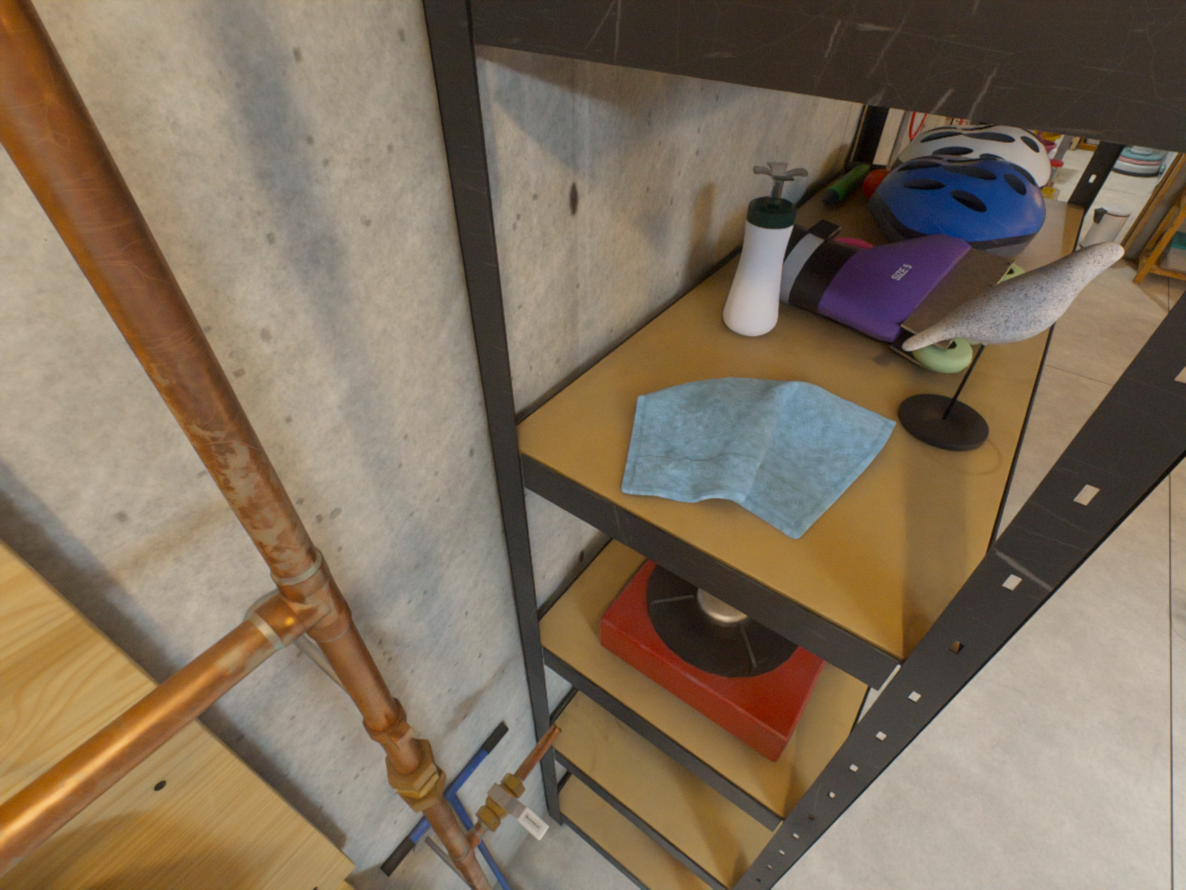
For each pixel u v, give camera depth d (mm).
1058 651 1845
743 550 510
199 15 287
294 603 294
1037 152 1032
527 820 658
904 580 489
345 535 514
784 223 668
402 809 823
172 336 194
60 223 165
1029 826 1487
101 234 169
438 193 446
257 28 309
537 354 640
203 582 418
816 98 1009
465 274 486
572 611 913
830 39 252
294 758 582
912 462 595
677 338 763
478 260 467
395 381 488
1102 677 1784
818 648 484
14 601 292
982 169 890
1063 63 214
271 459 422
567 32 321
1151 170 5253
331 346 424
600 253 660
